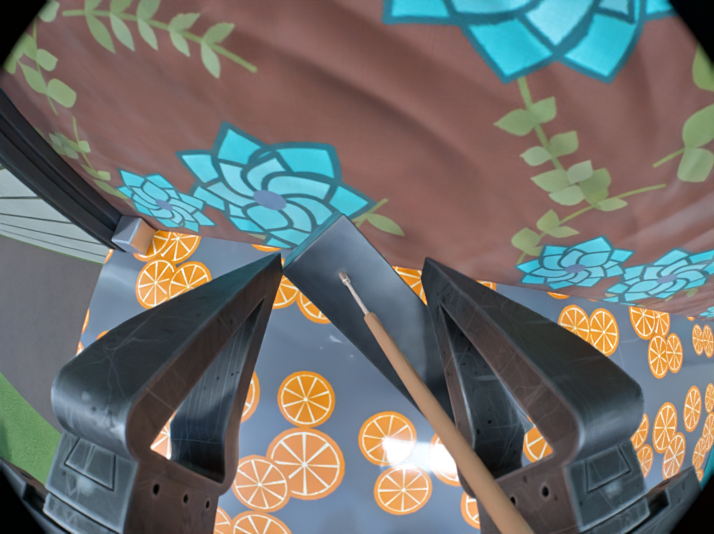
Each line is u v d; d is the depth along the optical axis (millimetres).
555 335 51
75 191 155
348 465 167
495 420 65
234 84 86
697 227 86
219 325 57
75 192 155
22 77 58
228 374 69
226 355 73
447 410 100
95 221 179
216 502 51
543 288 207
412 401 103
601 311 205
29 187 116
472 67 68
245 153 124
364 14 59
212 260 222
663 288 157
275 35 67
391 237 178
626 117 61
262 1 56
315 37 68
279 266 98
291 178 138
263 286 83
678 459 135
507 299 68
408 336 104
